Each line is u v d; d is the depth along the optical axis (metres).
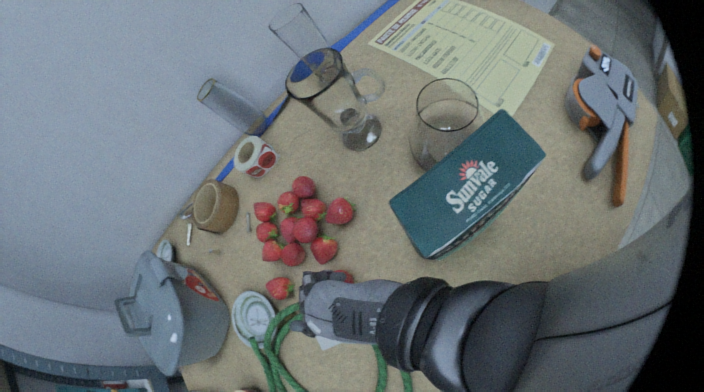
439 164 0.117
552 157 0.193
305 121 0.432
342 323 0.152
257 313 0.341
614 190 0.113
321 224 0.346
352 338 0.148
